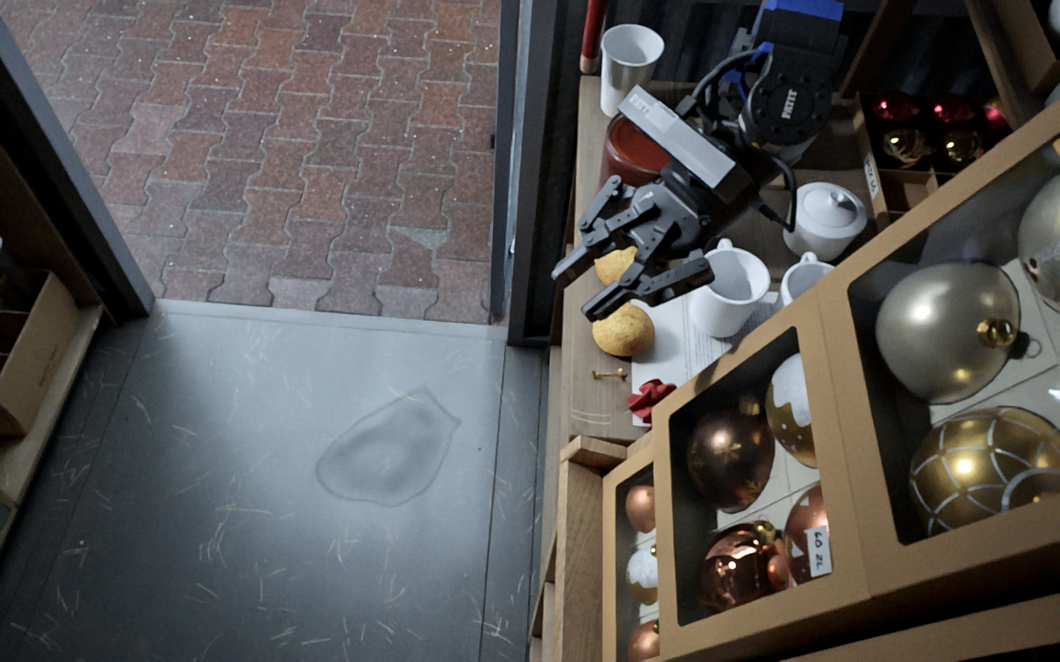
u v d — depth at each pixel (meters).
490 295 2.031
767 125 0.614
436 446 1.902
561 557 0.862
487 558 1.759
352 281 2.170
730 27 1.329
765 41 0.684
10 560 1.739
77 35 2.706
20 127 1.650
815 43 0.669
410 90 2.593
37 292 1.909
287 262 2.201
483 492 1.841
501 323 2.105
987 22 0.897
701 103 0.671
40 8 2.778
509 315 1.955
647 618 0.824
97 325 2.051
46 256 1.848
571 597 0.840
